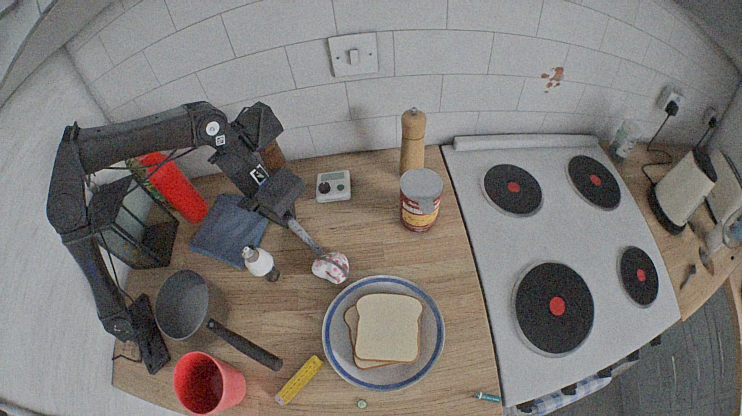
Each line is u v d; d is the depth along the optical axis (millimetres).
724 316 283
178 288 453
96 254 261
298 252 523
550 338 370
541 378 340
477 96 544
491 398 331
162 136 286
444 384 364
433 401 350
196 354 329
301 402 362
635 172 567
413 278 475
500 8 370
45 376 162
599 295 400
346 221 555
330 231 545
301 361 403
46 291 242
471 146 628
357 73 481
